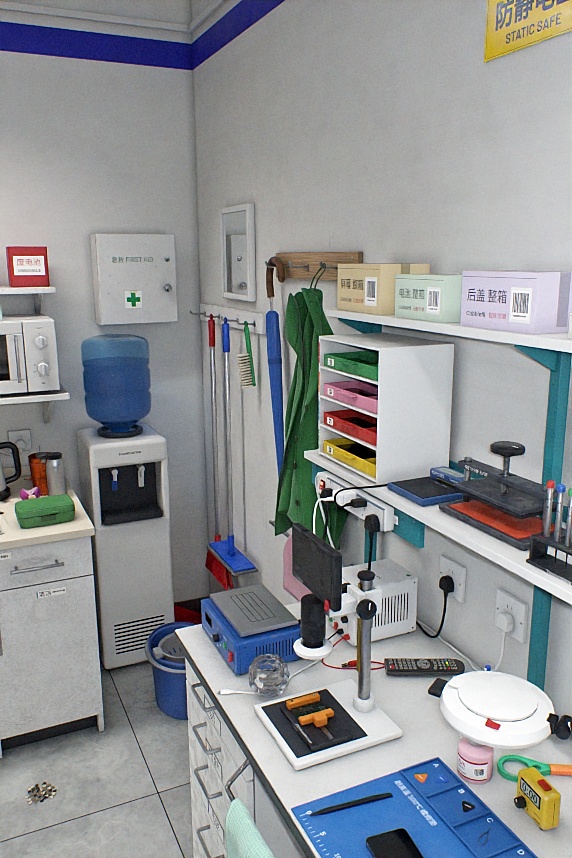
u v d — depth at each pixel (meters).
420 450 1.610
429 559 1.791
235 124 2.643
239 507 3.017
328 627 1.824
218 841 1.720
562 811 1.217
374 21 1.775
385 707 1.500
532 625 1.413
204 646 1.739
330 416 1.756
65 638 2.508
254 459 2.806
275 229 2.419
